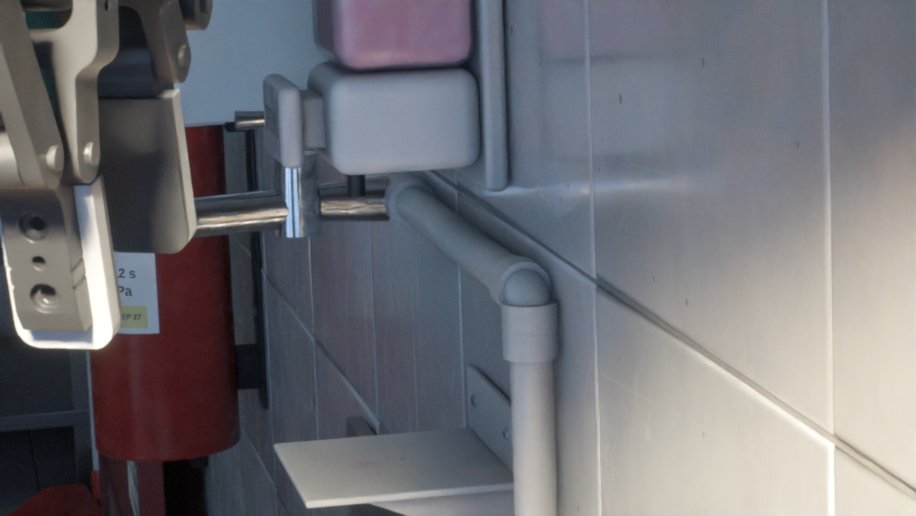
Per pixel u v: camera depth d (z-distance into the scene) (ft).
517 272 3.937
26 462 18.213
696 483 3.256
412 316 5.220
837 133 2.650
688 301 3.238
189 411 7.654
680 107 3.209
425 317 5.075
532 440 3.928
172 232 1.918
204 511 10.294
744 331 3.016
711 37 3.059
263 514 8.191
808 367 2.797
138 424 7.647
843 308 2.669
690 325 3.237
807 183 2.755
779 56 2.816
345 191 4.896
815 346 2.769
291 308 7.167
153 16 1.840
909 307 2.483
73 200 1.733
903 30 2.447
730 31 2.983
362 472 4.323
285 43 5.946
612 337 3.624
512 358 3.907
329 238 6.312
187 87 5.918
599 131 3.616
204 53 5.913
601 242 3.651
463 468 4.324
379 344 5.659
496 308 4.396
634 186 3.453
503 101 4.160
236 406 7.820
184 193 1.908
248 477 8.561
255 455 8.301
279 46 5.944
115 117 1.889
